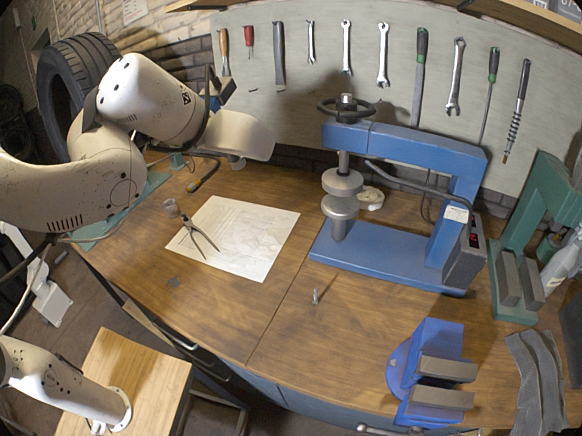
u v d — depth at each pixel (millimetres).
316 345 472
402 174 826
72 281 1634
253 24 667
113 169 183
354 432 915
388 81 639
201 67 862
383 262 586
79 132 191
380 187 871
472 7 364
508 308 433
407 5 467
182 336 673
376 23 540
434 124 656
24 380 176
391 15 506
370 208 767
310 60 691
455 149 381
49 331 1226
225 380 761
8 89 1647
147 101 208
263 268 629
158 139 278
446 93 581
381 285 572
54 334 1219
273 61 736
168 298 562
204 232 736
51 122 677
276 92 807
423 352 320
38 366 207
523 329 405
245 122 305
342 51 636
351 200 595
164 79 218
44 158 2759
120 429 348
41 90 547
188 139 295
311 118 821
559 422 186
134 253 678
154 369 497
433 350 343
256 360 451
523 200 477
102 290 1592
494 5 278
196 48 810
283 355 459
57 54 393
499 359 371
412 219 738
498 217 732
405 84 623
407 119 687
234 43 734
